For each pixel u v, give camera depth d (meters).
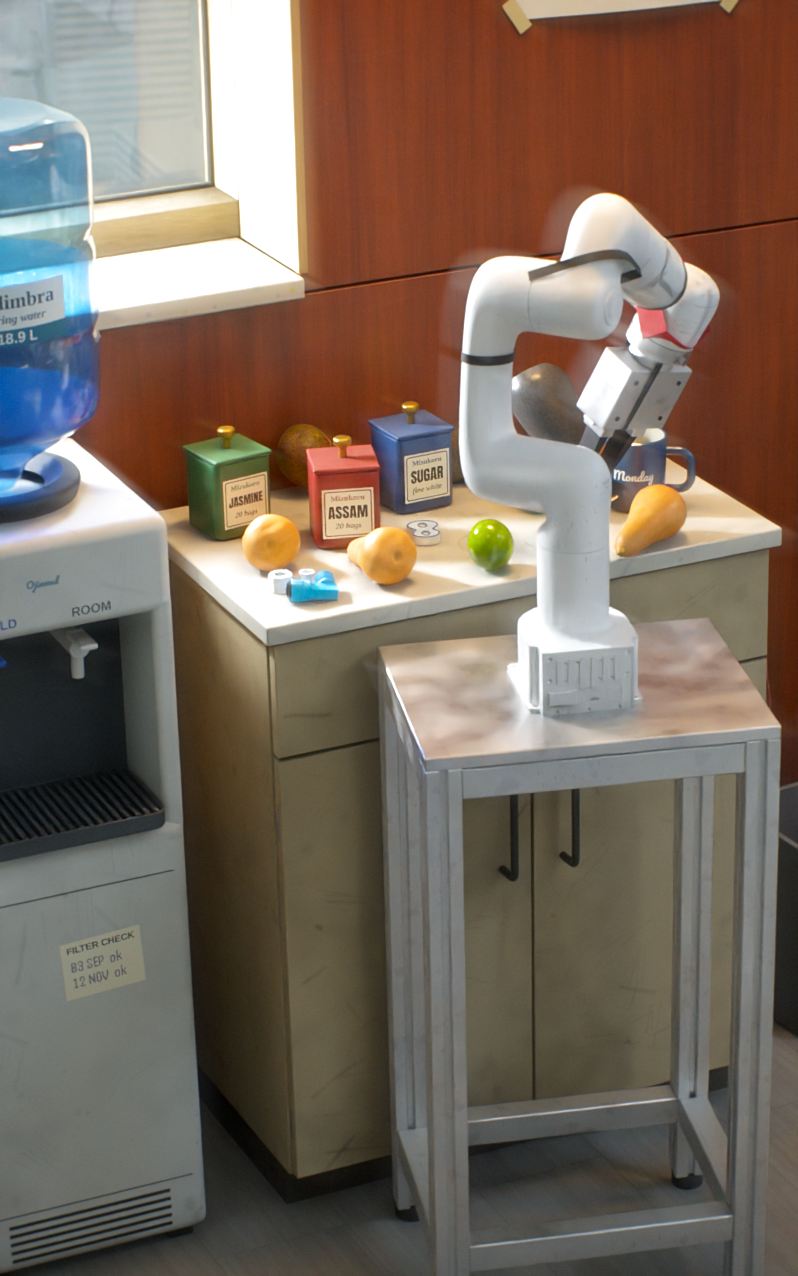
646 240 3.622
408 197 4.187
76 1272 4.041
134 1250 4.086
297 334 4.187
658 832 4.147
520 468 3.648
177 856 3.899
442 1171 3.782
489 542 3.909
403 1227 4.124
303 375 4.210
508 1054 4.168
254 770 3.954
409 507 4.119
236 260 4.221
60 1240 4.015
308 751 3.889
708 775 3.649
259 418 4.205
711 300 3.785
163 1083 4.000
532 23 4.175
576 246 3.581
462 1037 3.719
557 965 4.152
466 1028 4.126
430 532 4.031
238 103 4.241
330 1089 4.071
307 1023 4.022
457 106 4.171
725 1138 4.039
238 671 3.942
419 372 4.280
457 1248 3.826
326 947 3.995
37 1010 3.889
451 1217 3.817
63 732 3.917
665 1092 4.146
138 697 3.882
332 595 3.863
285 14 4.040
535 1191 4.195
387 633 3.879
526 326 3.617
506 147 4.221
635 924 4.182
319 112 4.093
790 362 4.519
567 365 4.371
